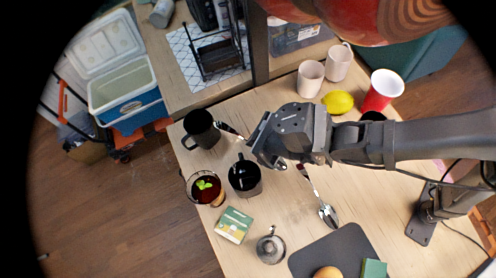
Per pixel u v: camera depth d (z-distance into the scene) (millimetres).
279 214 592
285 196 607
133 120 1340
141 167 1605
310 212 593
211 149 651
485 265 519
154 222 1484
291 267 550
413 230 564
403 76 1496
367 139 321
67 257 1405
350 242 566
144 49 1219
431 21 205
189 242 1443
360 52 1713
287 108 341
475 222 768
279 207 598
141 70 1303
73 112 1468
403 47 1321
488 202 1494
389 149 297
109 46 1107
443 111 1732
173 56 766
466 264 543
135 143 1447
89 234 1458
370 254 556
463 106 1752
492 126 213
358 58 1896
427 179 313
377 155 315
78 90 1340
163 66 753
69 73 1196
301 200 603
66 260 1399
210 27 790
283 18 305
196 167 635
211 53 731
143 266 1397
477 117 230
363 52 1682
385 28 189
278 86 716
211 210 598
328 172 626
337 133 363
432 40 1198
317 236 575
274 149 428
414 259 552
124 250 1427
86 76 1164
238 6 766
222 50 734
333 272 484
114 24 1041
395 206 595
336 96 614
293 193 609
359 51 1718
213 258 1413
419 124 280
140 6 879
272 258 439
